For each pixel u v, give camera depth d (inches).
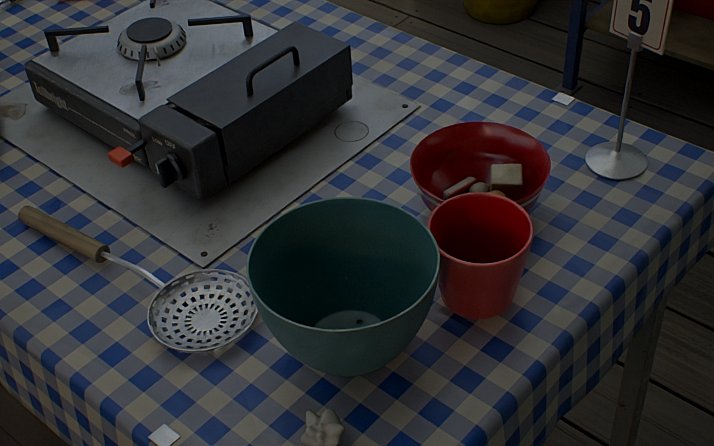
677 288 79.18
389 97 50.95
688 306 77.66
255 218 44.36
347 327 38.95
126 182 46.92
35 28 58.84
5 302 41.51
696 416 69.92
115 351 39.03
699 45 91.19
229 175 45.22
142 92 46.29
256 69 44.69
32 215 44.32
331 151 47.78
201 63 48.83
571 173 45.61
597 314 39.32
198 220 44.50
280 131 46.55
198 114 44.21
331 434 33.89
